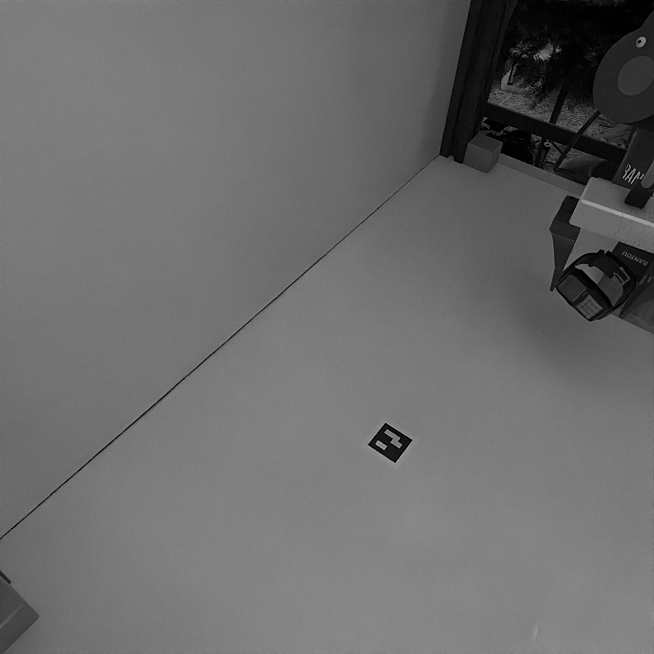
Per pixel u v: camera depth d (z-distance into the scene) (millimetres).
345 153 682
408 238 791
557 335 688
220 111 484
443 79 801
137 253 486
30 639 472
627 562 523
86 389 516
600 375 653
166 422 600
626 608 498
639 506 556
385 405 620
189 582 501
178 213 502
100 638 473
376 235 793
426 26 693
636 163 454
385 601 496
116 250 465
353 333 682
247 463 573
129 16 378
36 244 403
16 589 495
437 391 633
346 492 556
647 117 385
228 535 527
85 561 510
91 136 397
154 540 523
